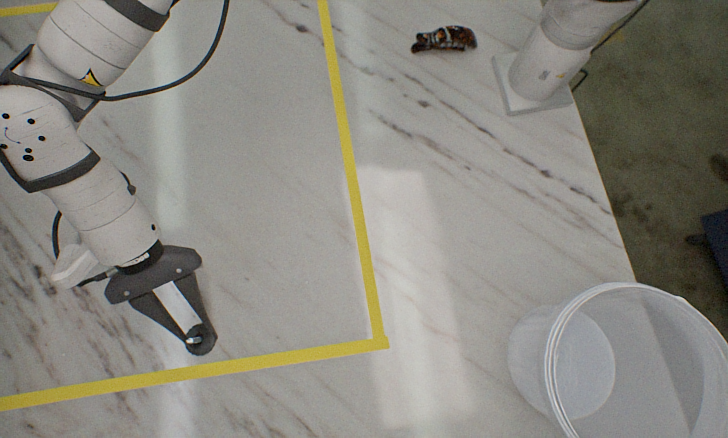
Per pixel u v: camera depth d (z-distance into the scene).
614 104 1.505
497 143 0.709
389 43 0.766
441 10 0.786
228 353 0.619
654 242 1.364
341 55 0.760
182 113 0.731
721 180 1.421
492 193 0.684
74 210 0.421
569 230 0.666
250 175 0.697
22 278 0.653
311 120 0.724
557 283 0.643
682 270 1.338
